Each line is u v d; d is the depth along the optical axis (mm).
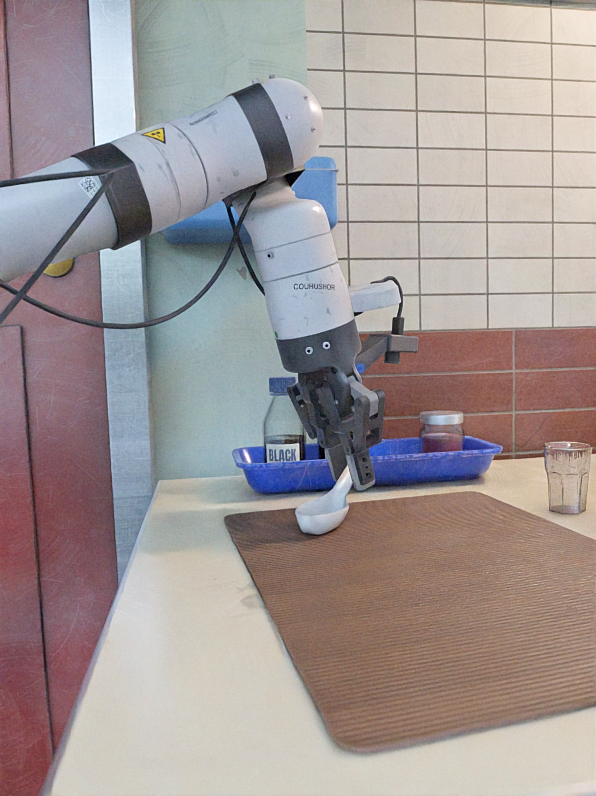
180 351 814
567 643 320
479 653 313
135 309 754
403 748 245
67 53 733
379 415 536
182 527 565
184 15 781
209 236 745
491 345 873
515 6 839
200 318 814
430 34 826
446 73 833
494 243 862
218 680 301
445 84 834
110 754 246
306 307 519
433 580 413
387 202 836
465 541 492
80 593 787
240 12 790
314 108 483
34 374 758
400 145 832
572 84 859
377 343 583
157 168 423
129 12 725
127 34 726
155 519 595
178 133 438
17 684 779
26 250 416
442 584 405
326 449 603
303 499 657
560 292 881
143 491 773
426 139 837
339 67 813
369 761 238
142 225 433
